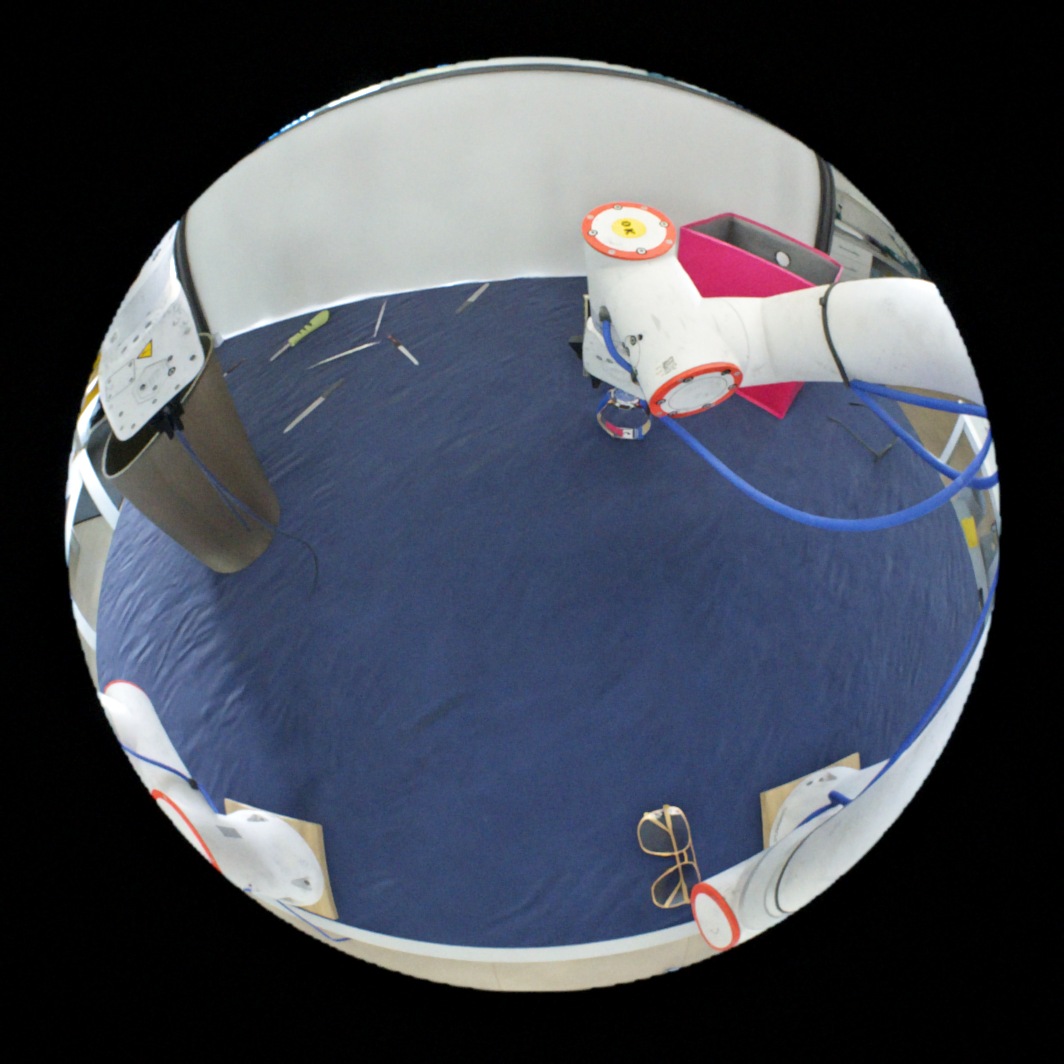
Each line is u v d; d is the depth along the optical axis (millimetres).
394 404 780
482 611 557
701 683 494
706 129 652
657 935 311
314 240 868
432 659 523
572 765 449
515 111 652
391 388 807
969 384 120
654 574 578
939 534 586
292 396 821
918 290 136
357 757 453
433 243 942
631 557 593
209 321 973
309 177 703
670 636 530
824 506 630
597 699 491
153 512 404
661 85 520
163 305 172
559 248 986
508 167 792
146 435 472
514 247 981
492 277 1041
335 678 508
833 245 1830
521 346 864
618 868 375
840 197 1879
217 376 450
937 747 66
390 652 528
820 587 553
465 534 621
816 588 552
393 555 605
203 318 938
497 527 626
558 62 1245
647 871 370
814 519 253
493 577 583
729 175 773
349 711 484
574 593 568
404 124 637
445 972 720
